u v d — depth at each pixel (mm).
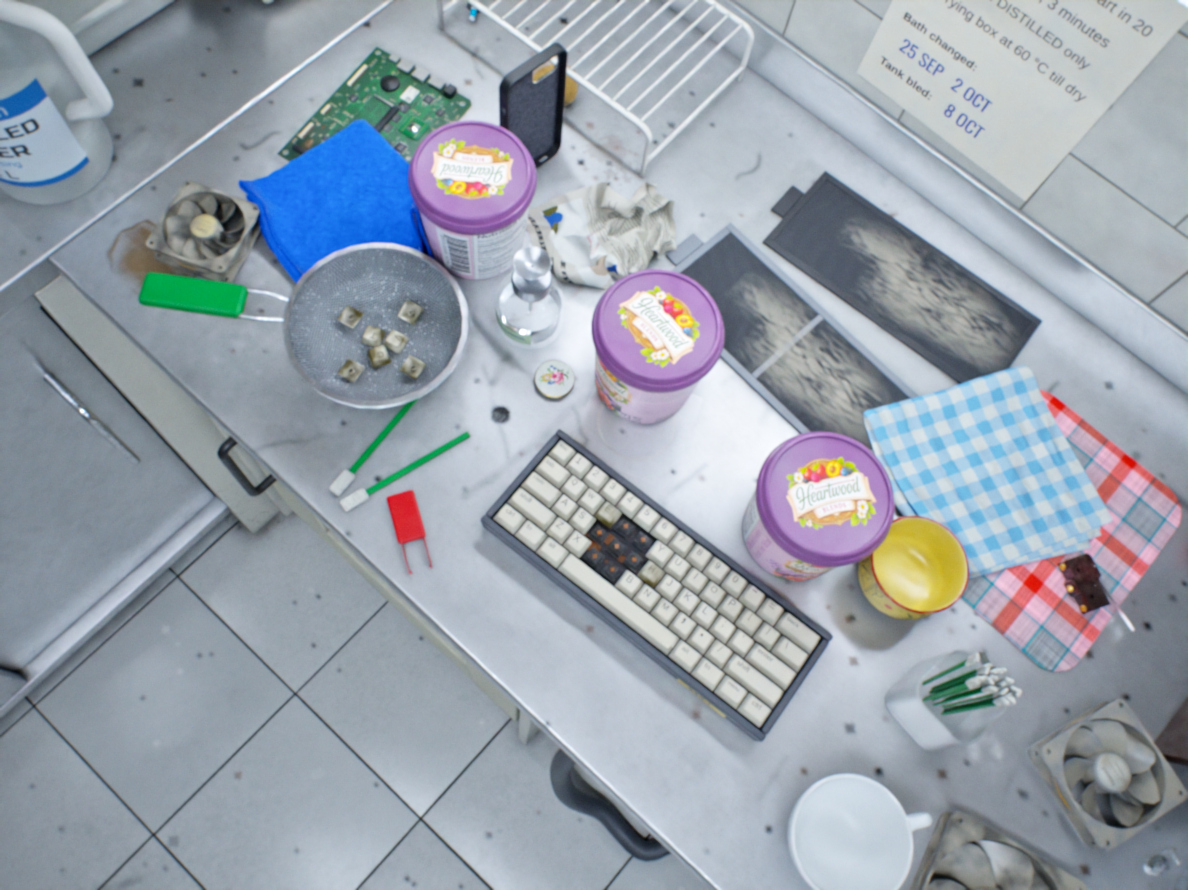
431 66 1045
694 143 1037
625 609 829
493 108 1032
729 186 1022
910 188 1039
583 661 839
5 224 939
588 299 962
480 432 905
